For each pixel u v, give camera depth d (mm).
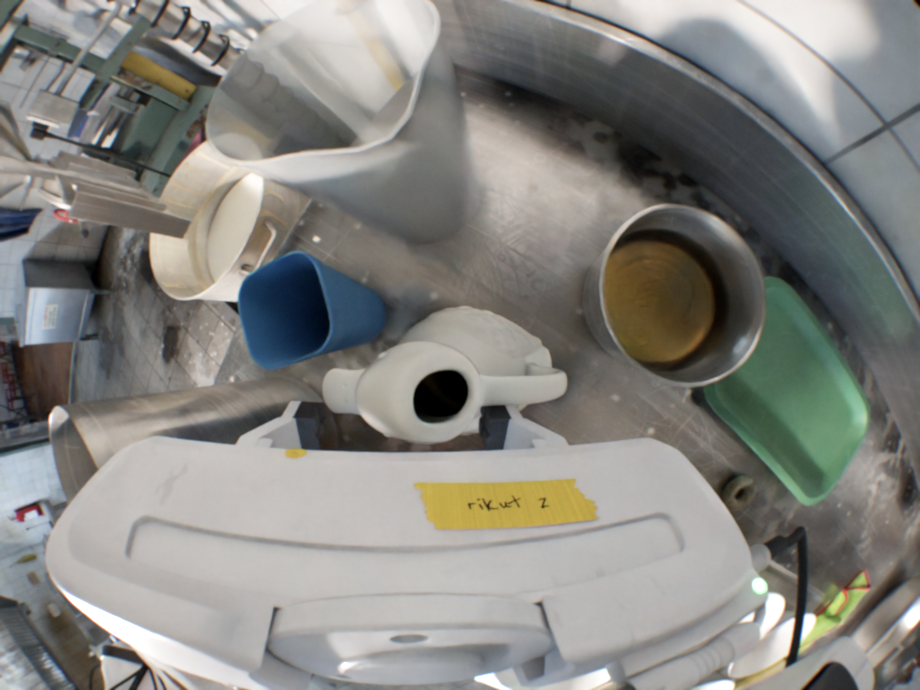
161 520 61
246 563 58
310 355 172
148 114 504
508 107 230
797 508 192
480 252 247
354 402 137
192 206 572
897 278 83
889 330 113
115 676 123
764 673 171
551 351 241
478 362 156
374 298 243
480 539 71
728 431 212
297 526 69
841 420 175
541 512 79
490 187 240
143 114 491
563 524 75
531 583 61
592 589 56
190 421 151
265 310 202
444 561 67
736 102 106
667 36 106
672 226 176
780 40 52
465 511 79
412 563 66
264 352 191
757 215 178
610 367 232
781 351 193
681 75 116
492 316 197
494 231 243
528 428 131
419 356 122
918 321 76
